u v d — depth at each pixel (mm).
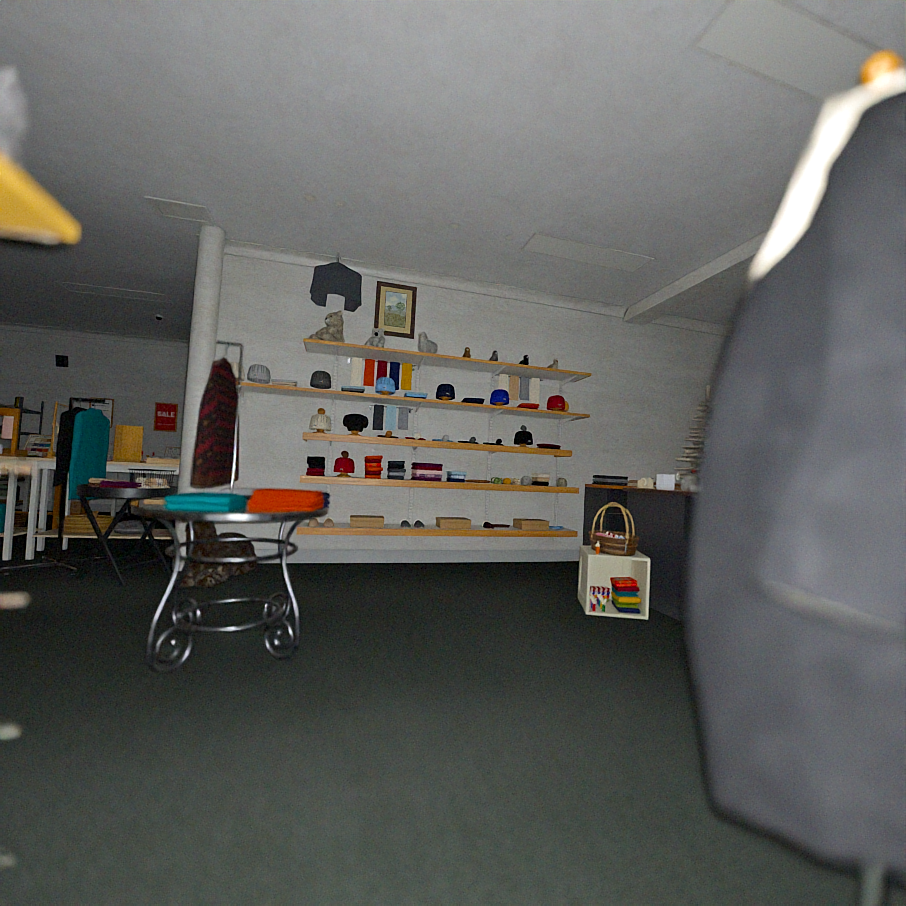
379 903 895
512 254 4015
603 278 4397
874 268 418
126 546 4419
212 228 3716
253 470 4046
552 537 4844
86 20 1943
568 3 1815
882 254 416
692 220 3328
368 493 4322
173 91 2346
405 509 4416
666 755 1448
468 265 4273
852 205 444
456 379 4600
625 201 3150
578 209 3280
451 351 4595
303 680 1856
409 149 2742
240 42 2052
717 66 2055
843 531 371
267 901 883
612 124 2457
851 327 418
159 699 1632
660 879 977
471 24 1930
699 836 1106
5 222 673
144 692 1673
